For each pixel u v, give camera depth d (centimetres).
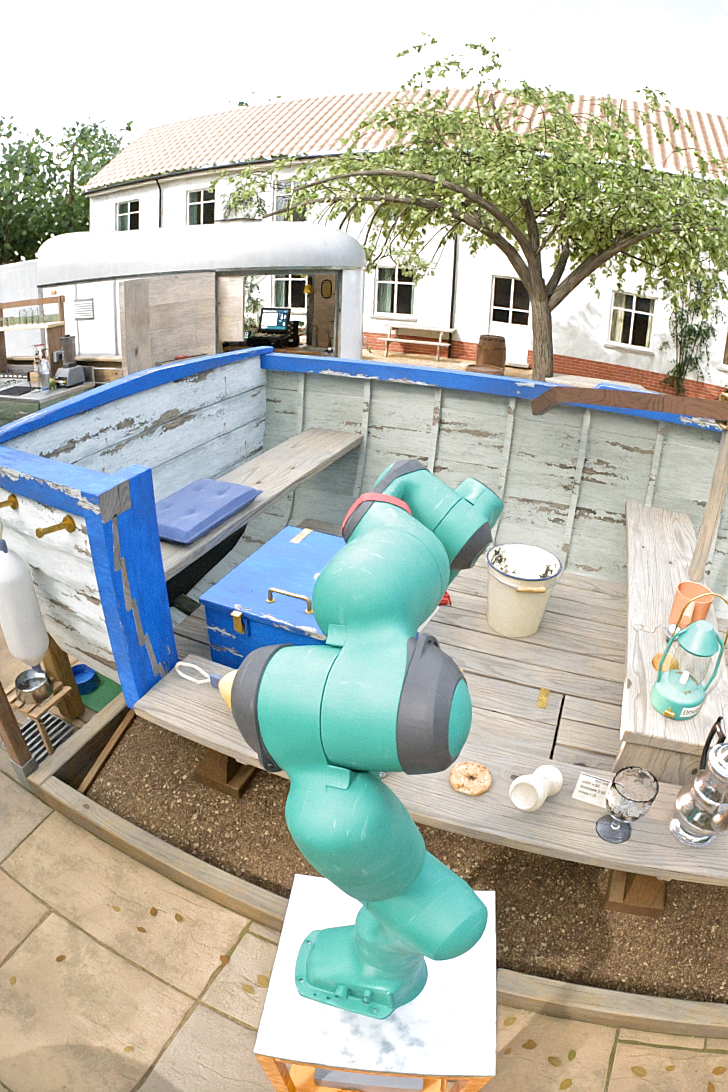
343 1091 94.2
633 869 94.3
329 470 268.8
